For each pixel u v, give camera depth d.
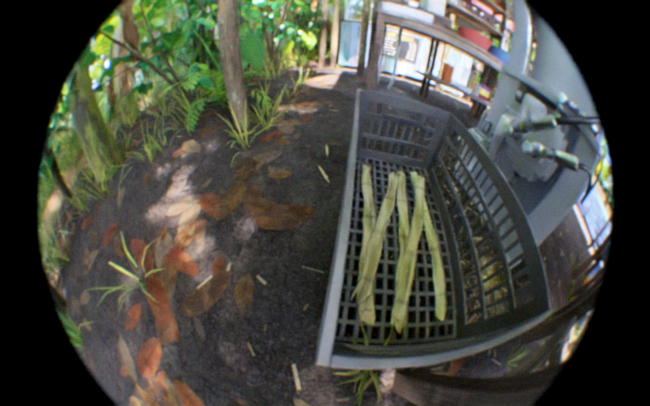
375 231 0.390
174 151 0.597
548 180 0.211
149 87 0.533
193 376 0.170
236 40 0.443
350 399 0.185
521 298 0.258
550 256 0.320
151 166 0.520
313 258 0.372
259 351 0.240
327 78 1.587
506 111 0.292
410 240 0.377
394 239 0.391
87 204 0.296
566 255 0.289
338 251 0.126
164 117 0.802
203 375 0.180
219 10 0.298
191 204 0.446
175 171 0.526
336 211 0.455
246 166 0.558
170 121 0.749
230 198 0.466
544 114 0.144
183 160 0.569
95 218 0.293
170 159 0.562
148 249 0.332
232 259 0.356
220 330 0.254
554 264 0.289
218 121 0.785
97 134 0.269
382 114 0.469
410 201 0.476
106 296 0.183
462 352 0.071
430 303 0.304
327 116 0.844
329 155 0.612
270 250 0.378
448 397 0.077
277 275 0.343
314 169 0.558
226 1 0.271
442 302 0.285
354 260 0.363
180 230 0.386
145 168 0.507
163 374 0.141
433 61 1.128
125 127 0.717
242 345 0.243
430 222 0.419
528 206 0.304
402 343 0.255
